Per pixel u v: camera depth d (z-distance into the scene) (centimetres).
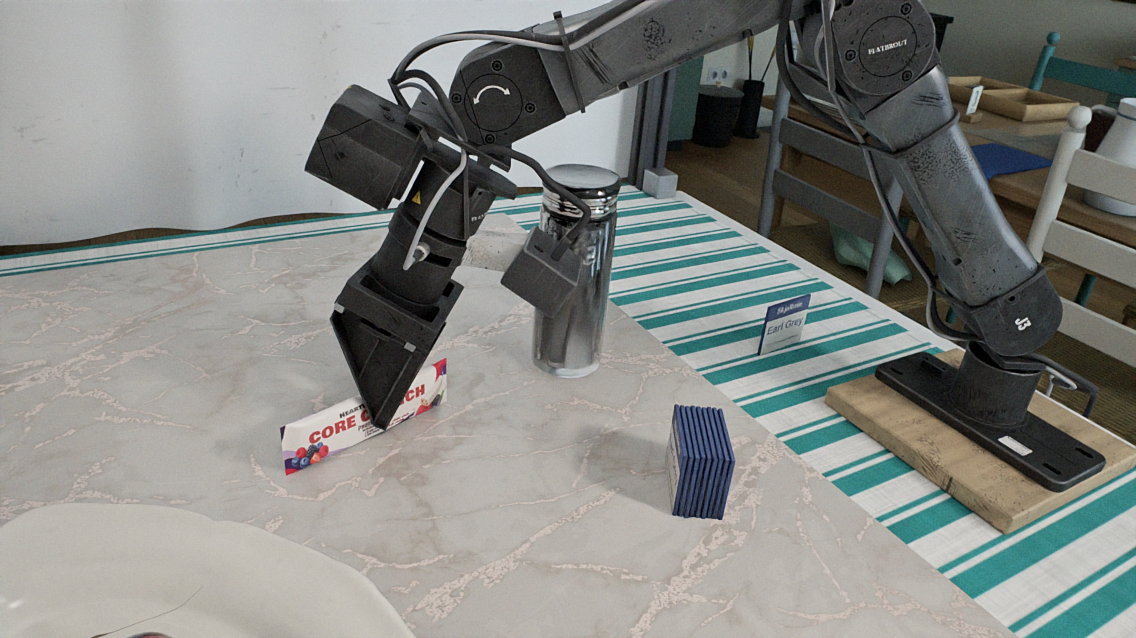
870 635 49.0
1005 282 58.9
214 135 91.0
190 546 47.3
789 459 64.2
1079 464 62.4
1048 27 396.6
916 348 83.3
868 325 87.1
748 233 109.6
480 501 56.9
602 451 63.2
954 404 67.7
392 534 53.3
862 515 58.9
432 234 55.0
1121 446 66.9
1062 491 60.6
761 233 187.8
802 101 55.2
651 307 86.7
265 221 284.6
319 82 95.0
